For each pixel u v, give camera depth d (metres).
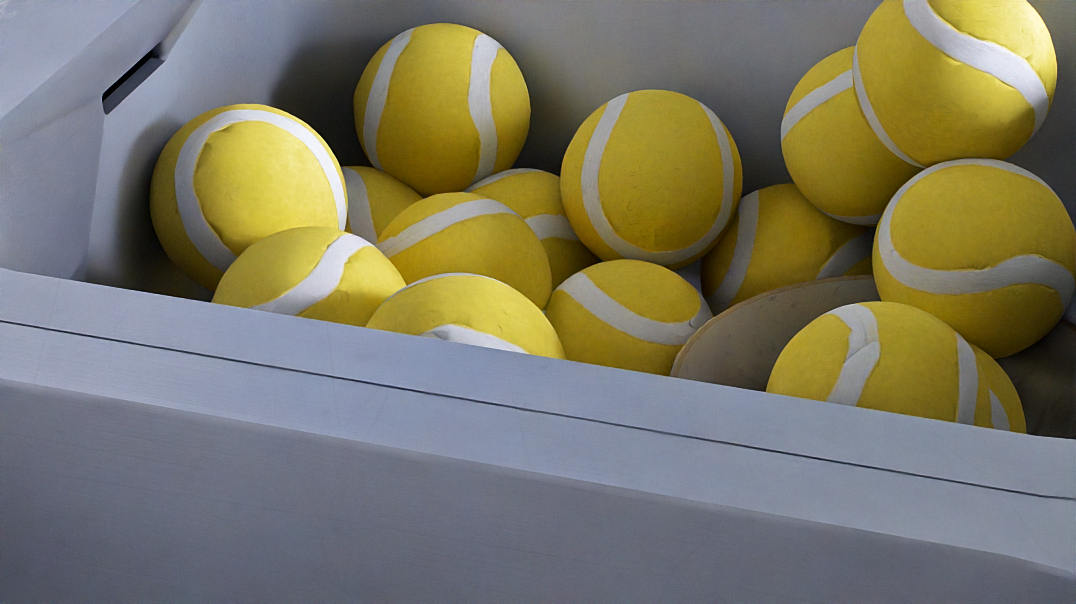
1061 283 0.747
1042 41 0.760
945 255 0.740
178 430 0.565
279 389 0.572
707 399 0.565
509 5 0.900
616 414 0.560
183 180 0.770
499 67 0.874
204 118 0.783
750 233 0.843
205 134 0.774
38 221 0.727
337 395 0.569
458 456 0.546
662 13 0.881
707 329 0.781
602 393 0.568
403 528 0.557
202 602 0.588
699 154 0.822
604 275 0.810
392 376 0.576
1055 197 0.758
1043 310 0.747
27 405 0.577
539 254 0.815
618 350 0.795
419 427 0.556
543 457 0.545
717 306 0.855
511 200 0.860
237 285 0.733
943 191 0.748
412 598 0.566
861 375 0.669
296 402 0.566
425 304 0.695
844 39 0.863
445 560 0.558
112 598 0.598
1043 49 0.759
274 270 0.728
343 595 0.573
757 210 0.849
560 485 0.537
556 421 0.558
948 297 0.742
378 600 0.570
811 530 0.521
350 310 0.725
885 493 0.530
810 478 0.536
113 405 0.569
